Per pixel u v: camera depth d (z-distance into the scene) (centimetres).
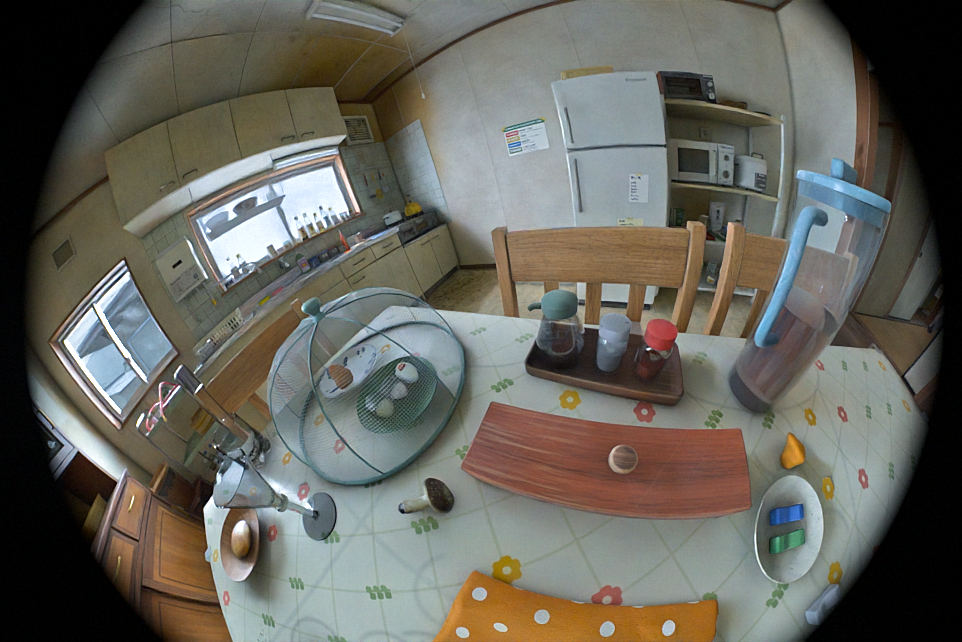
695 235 22.6
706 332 29.8
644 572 6.0
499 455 15.5
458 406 25.7
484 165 168.4
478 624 5.2
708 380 16.9
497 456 15.5
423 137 169.9
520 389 25.6
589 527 11.2
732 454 7.6
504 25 74.7
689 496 7.5
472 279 227.2
